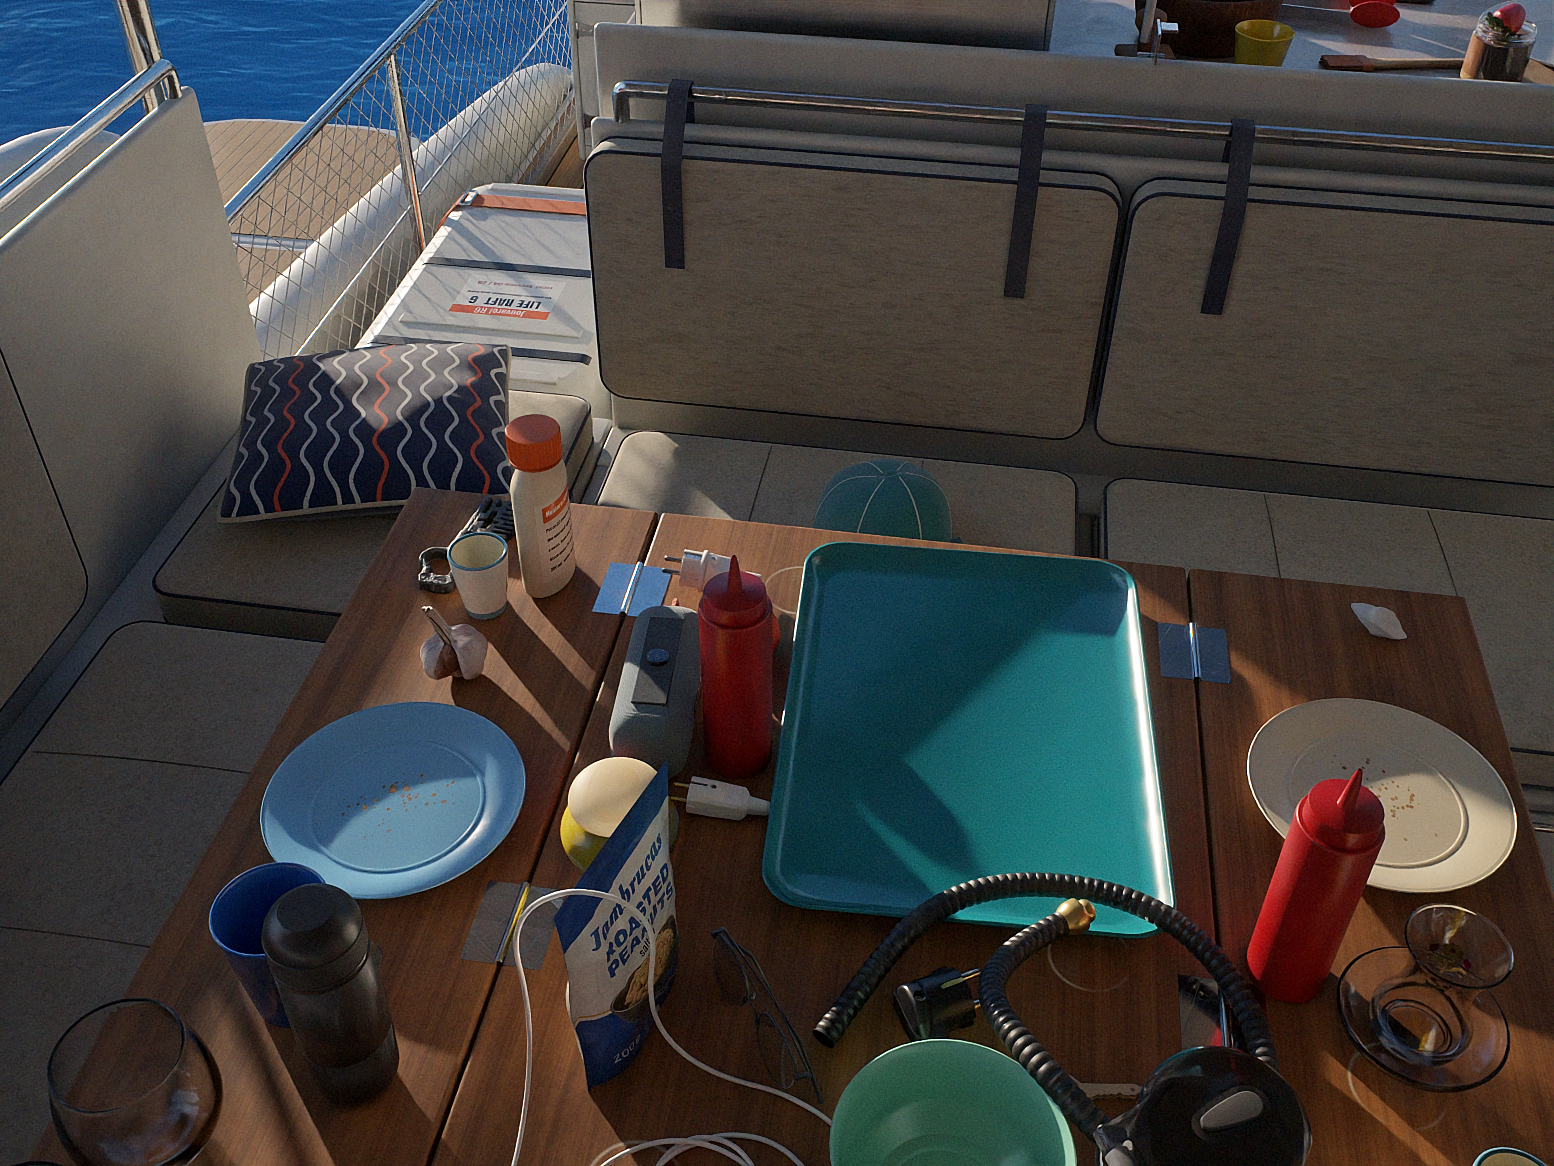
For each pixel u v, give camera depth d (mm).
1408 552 1822
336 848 1109
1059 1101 874
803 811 1143
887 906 1073
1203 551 1821
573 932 864
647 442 2002
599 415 2351
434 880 1073
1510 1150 869
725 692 1109
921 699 1237
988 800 1153
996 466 1971
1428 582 1775
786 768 1166
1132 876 1097
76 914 1392
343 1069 914
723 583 1082
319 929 845
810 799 1152
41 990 1330
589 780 1022
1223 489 1935
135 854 1447
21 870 1436
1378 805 925
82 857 1445
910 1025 974
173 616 1787
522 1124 935
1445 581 1777
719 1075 967
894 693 1242
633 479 1935
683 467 1951
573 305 2500
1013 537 1843
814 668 1263
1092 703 1235
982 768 1178
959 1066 925
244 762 1540
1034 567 1357
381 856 1103
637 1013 957
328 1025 882
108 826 1474
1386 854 1112
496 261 2615
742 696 1111
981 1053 914
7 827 1482
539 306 2496
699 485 1917
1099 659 1275
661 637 1198
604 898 852
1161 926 1033
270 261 4878
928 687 1248
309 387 1889
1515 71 1816
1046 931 1016
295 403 1865
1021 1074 903
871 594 1338
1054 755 1189
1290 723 1203
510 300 2511
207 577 1780
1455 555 1818
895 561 1366
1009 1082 913
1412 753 1189
